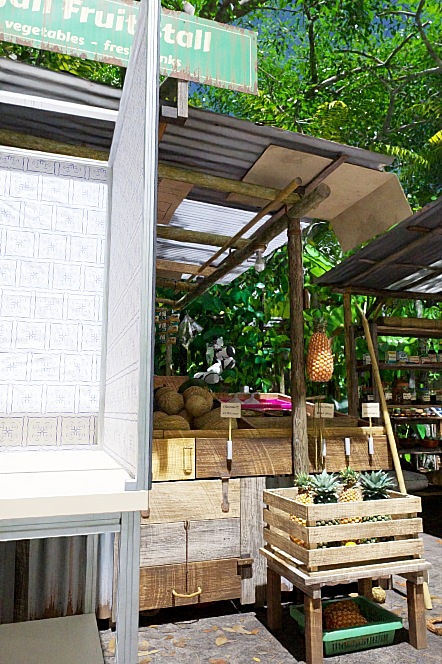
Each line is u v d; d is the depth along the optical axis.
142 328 0.901
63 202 1.832
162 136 2.224
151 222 0.939
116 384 1.415
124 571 0.835
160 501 2.107
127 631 0.829
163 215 2.971
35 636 1.438
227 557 2.159
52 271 1.780
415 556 1.894
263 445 2.297
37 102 1.525
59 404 1.715
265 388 7.048
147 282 0.923
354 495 2.104
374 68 12.606
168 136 2.228
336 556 1.771
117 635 0.820
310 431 2.414
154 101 0.982
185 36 1.998
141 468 0.862
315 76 13.261
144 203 0.941
